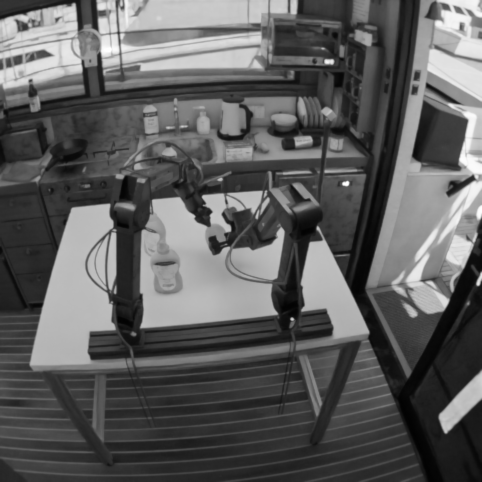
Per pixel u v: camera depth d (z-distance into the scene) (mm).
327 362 2084
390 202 2122
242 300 1282
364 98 1802
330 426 1775
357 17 1878
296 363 2086
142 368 1133
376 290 2514
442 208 2210
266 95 2197
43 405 1817
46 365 1056
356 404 1866
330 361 2089
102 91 2131
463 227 3076
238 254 1461
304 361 1848
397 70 1614
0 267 2103
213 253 1272
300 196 969
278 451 1680
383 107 1803
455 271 2641
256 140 2157
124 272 987
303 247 959
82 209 1700
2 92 1959
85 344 1126
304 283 1342
